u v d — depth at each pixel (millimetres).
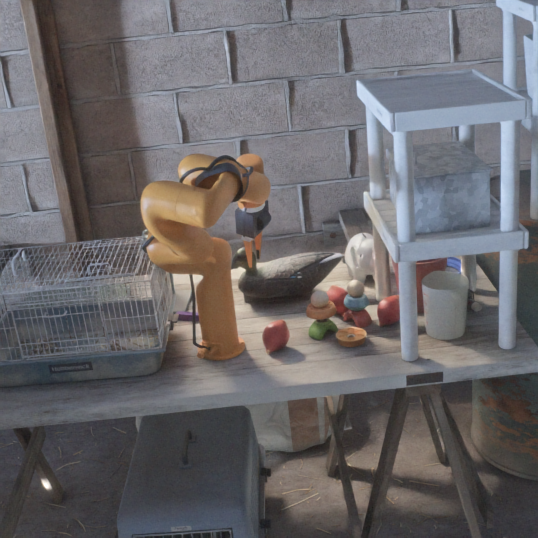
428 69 3117
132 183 3219
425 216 2021
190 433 2591
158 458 2535
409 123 1853
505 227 1992
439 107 1852
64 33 2991
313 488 2935
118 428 3396
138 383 2128
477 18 3053
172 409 2058
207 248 2022
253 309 2466
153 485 2414
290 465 3070
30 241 3290
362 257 2466
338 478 2974
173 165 3206
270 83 3105
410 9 3027
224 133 3170
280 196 3280
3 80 3035
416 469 2979
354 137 3203
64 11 2960
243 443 2580
